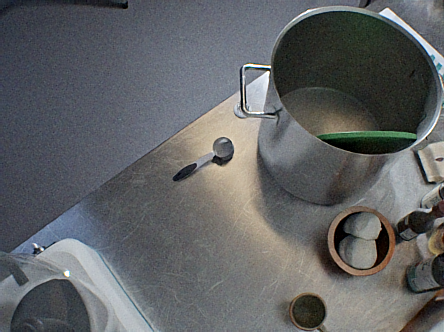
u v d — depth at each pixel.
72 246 0.652
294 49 0.747
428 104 0.654
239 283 0.761
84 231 0.795
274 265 0.773
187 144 0.865
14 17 2.149
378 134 0.571
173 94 1.951
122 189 0.828
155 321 0.733
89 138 1.864
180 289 0.756
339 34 0.741
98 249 0.782
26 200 1.751
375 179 0.710
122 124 1.891
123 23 2.116
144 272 0.767
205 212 0.811
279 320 0.735
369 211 0.753
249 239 0.792
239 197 0.823
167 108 1.922
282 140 0.681
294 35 0.701
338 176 0.667
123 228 0.798
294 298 0.696
